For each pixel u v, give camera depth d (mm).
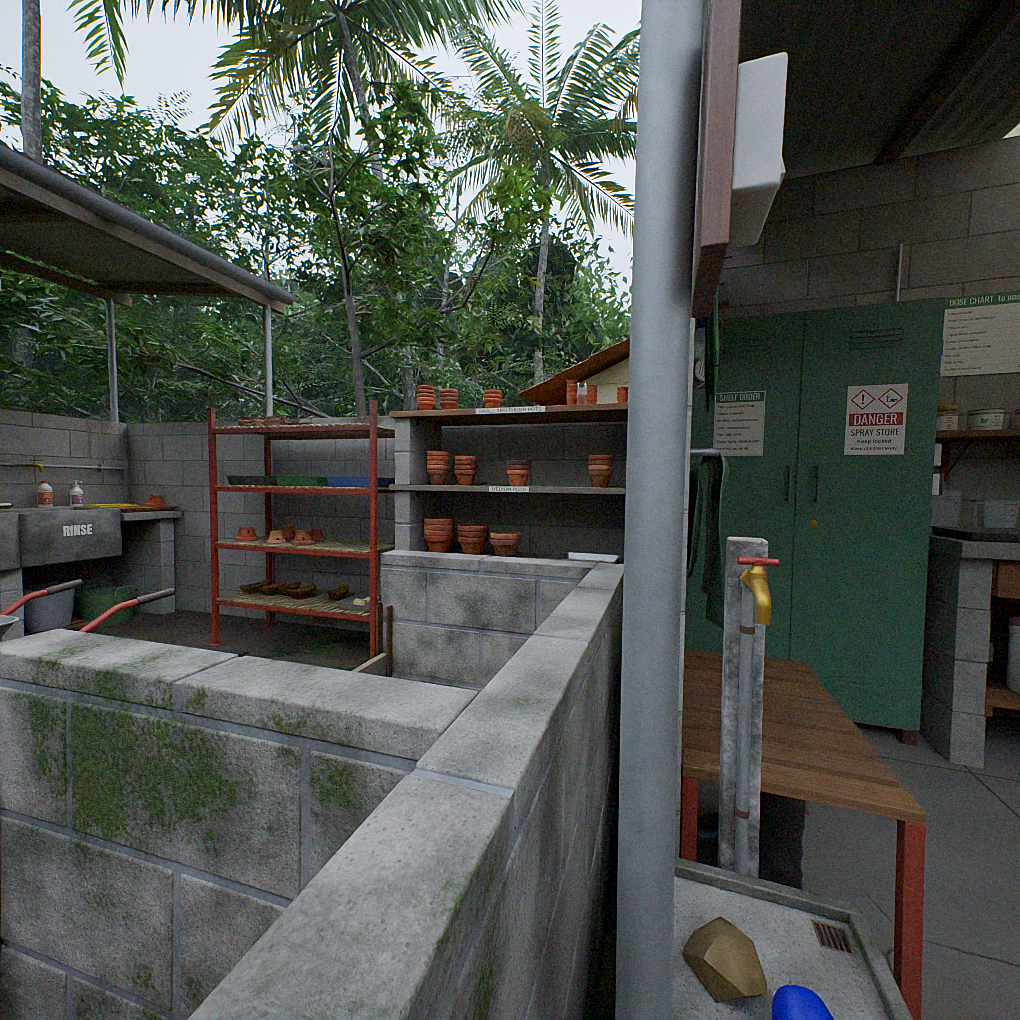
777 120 326
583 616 891
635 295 386
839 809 1559
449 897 286
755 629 805
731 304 2496
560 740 557
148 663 644
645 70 375
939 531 1970
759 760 813
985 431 1984
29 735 674
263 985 238
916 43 1679
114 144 10542
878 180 2285
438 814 356
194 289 3510
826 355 1969
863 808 873
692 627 2177
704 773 954
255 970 245
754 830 820
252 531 3059
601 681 906
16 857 692
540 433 2844
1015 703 1793
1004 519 2197
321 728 523
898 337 1889
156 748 601
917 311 1872
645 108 376
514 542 2572
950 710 1848
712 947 646
